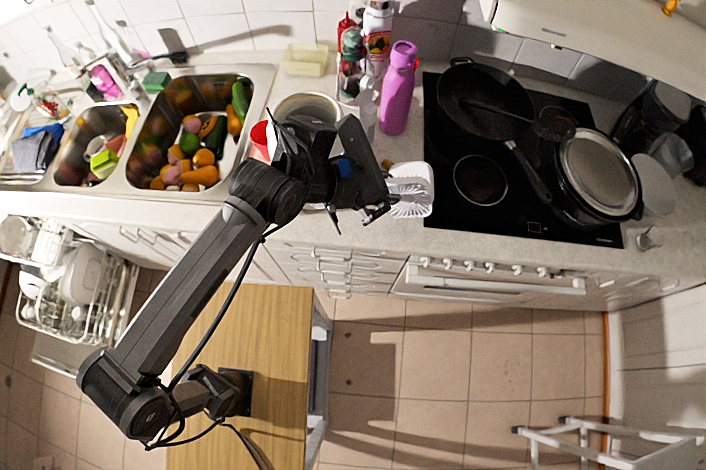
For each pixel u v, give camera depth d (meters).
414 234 0.765
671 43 0.310
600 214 0.693
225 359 0.683
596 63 0.819
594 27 0.313
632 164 0.701
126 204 0.800
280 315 0.716
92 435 1.351
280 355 0.687
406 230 0.768
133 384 0.264
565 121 0.722
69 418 1.372
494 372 1.484
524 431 1.274
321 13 0.840
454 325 1.566
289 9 0.832
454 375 1.486
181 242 0.998
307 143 0.388
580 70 0.863
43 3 0.436
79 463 1.287
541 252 0.747
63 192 0.815
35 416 1.354
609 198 0.676
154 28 0.880
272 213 0.365
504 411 1.417
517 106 0.872
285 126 0.391
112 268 1.419
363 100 0.672
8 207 0.809
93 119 0.973
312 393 1.239
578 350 1.500
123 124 1.031
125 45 0.936
